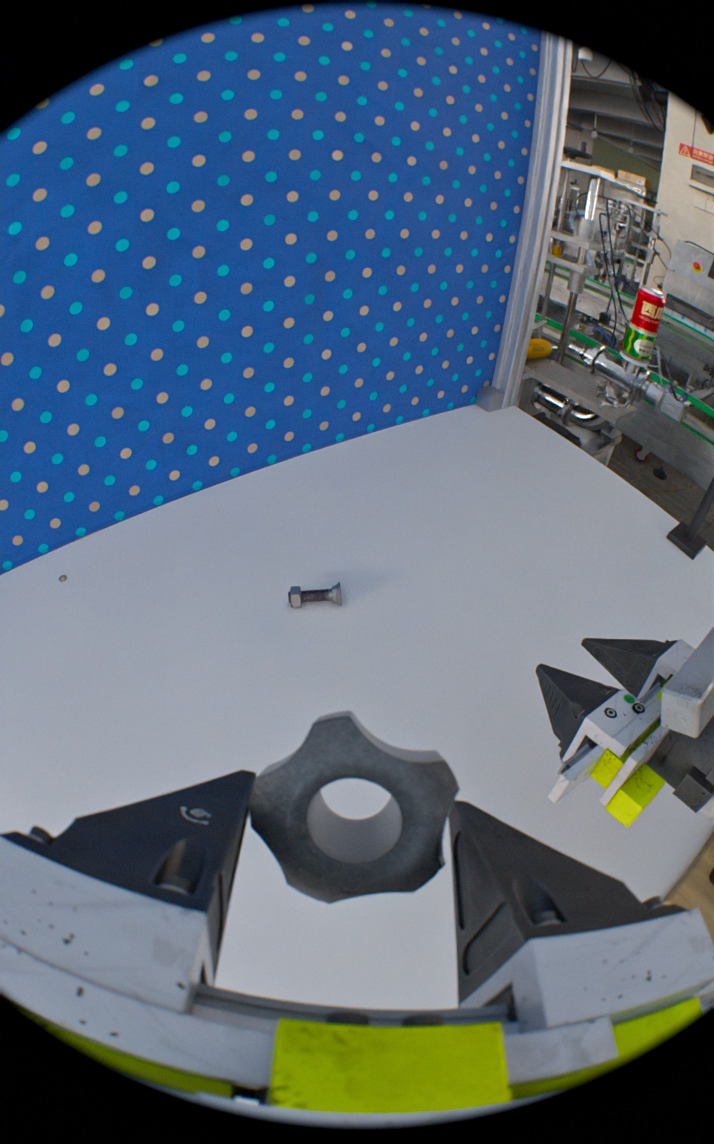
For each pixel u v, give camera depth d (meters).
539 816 0.417
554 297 2.534
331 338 0.680
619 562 0.668
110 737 0.442
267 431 0.722
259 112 0.388
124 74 0.265
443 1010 0.063
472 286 0.756
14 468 0.507
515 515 0.721
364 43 0.358
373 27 0.339
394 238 0.618
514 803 0.428
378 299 0.678
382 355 0.753
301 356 0.672
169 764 0.432
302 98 0.397
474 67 0.440
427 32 0.367
